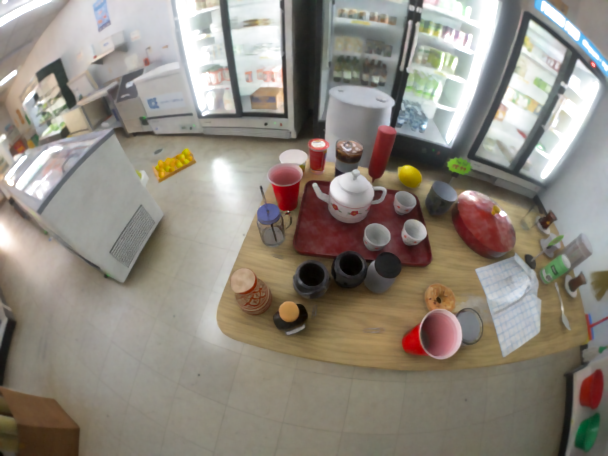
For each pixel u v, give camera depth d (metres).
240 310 0.449
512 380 0.752
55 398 0.483
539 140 1.194
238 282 0.372
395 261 0.425
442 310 0.333
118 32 1.523
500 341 0.368
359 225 0.593
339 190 0.542
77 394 0.597
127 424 0.606
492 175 1.820
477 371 0.853
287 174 0.601
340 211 0.560
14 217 1.529
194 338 1.017
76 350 0.793
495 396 0.721
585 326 0.301
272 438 0.716
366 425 0.756
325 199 0.581
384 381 0.899
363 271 0.436
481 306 0.436
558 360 0.705
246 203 1.640
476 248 0.526
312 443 0.704
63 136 2.518
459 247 0.552
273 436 0.723
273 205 0.497
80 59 1.794
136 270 1.246
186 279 1.238
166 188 1.762
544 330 0.353
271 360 0.978
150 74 1.680
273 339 0.412
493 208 0.519
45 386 0.494
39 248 1.247
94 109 2.393
